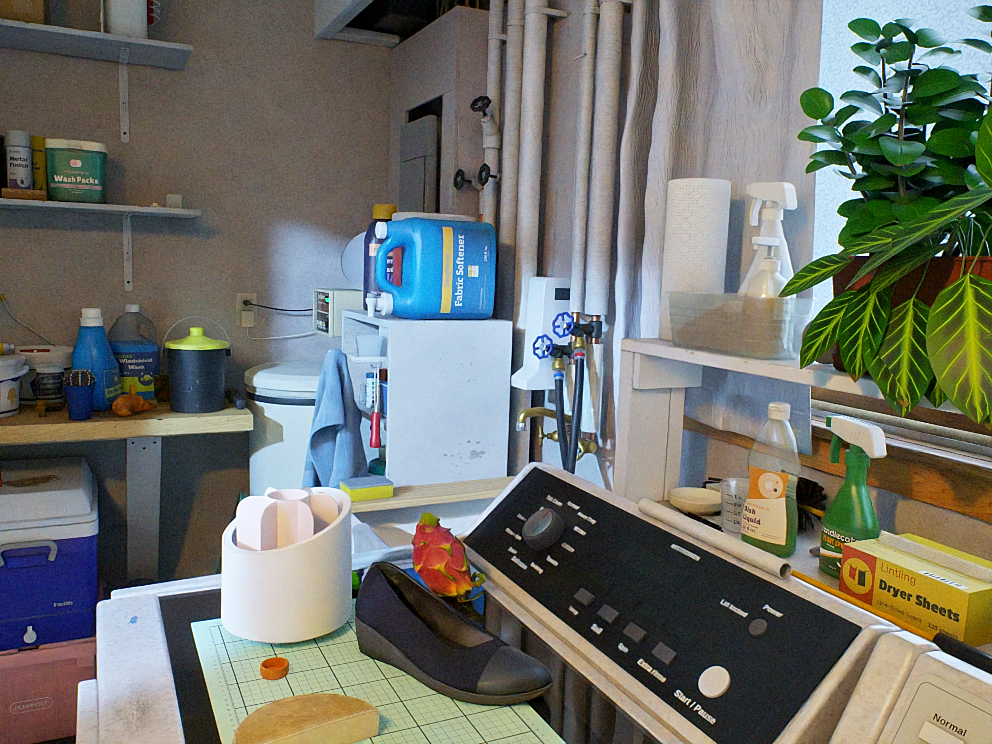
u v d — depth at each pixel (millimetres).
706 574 952
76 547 2275
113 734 776
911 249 1014
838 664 764
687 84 1607
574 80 2108
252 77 2795
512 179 2268
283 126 2861
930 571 997
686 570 976
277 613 934
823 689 755
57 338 2647
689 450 1737
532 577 1143
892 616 993
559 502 1240
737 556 956
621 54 1836
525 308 2202
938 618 968
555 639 1006
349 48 2923
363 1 2446
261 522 942
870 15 1406
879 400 1396
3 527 2189
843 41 1458
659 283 1643
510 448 2265
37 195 2321
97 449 2744
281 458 2619
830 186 1492
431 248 1988
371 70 2967
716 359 1238
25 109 2523
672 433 1496
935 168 1007
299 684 876
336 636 990
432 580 1108
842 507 1144
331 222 2980
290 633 940
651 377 1435
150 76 2660
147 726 791
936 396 887
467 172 2521
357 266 2556
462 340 2044
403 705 842
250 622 939
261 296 2908
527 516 1264
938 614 968
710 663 855
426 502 1889
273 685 872
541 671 857
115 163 2650
